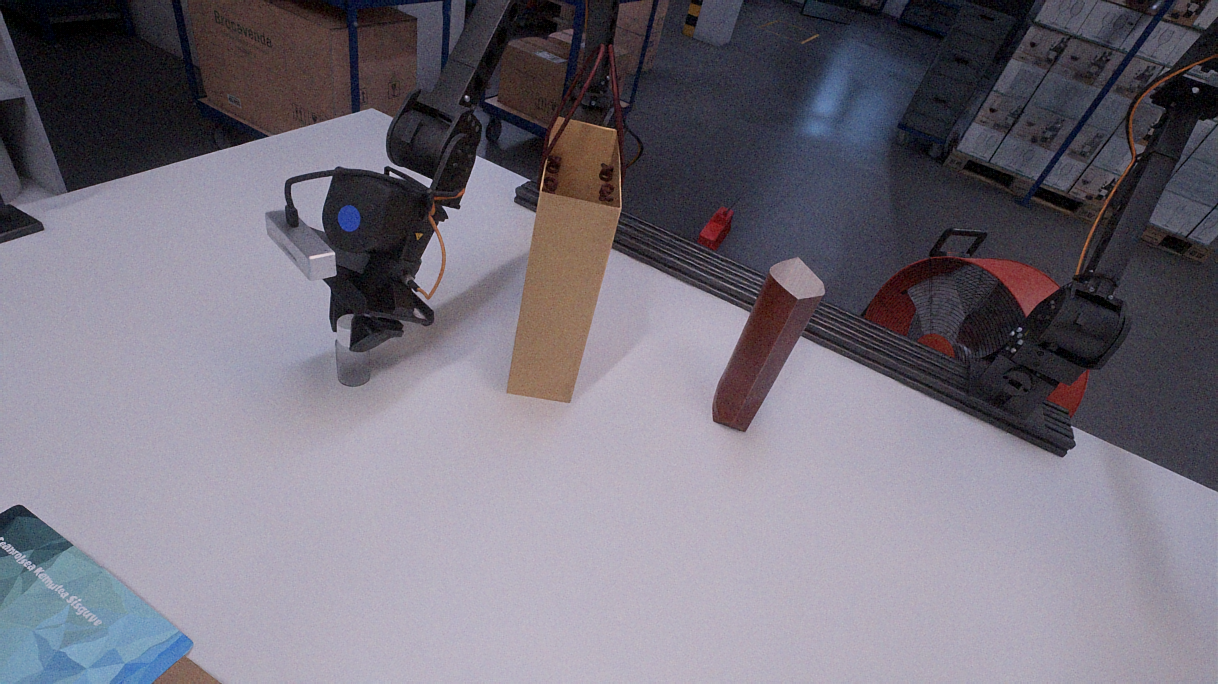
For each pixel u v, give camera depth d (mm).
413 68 2505
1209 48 768
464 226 1013
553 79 3085
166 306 728
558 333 692
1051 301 835
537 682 510
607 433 739
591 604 572
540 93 3157
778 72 6301
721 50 6451
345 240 559
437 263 919
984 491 819
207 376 666
